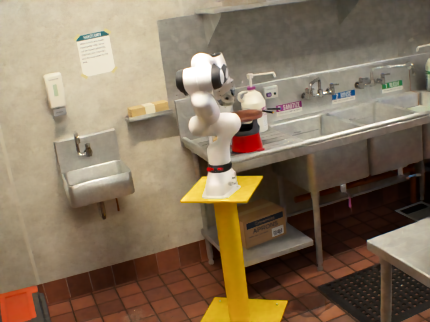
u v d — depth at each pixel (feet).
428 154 11.967
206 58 8.399
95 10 10.709
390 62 13.419
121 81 11.253
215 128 9.011
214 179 9.149
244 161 10.111
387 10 13.158
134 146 11.686
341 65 13.037
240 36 11.941
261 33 12.100
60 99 10.566
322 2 12.460
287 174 11.843
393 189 14.536
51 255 11.575
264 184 13.047
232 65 12.036
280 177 12.493
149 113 11.262
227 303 10.925
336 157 11.037
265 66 12.325
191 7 11.404
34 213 11.231
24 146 10.839
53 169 11.168
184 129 11.878
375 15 13.064
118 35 11.001
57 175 11.227
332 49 12.845
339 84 13.018
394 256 5.994
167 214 12.332
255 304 10.756
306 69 12.718
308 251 12.628
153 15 11.158
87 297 11.874
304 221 13.700
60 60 10.700
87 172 11.221
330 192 12.746
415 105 13.655
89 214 11.675
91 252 11.891
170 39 11.400
